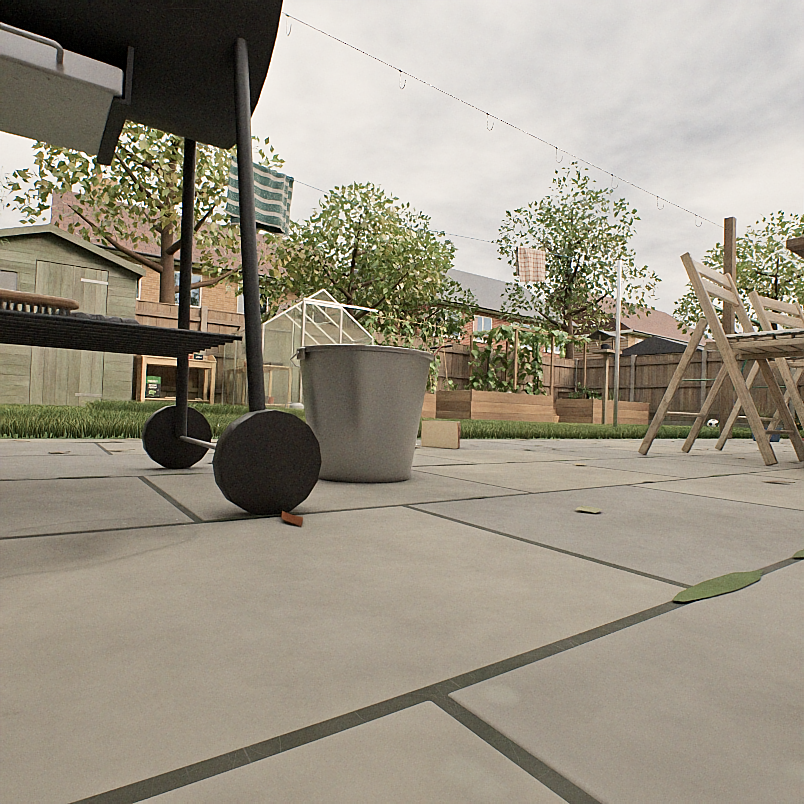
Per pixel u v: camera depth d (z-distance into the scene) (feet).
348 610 1.231
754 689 0.914
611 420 34.665
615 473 4.557
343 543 1.848
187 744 0.716
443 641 1.082
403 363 3.345
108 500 2.447
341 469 3.357
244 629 1.101
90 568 1.452
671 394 6.804
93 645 0.995
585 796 0.646
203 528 1.983
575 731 0.778
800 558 1.847
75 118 2.578
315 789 0.637
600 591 1.430
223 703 0.821
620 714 0.827
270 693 0.857
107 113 2.527
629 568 1.664
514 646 1.070
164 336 2.508
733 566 1.714
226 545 1.757
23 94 2.375
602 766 0.699
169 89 2.667
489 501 2.853
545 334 38.630
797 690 0.912
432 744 0.735
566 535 2.096
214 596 1.284
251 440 2.204
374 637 1.089
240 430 2.177
